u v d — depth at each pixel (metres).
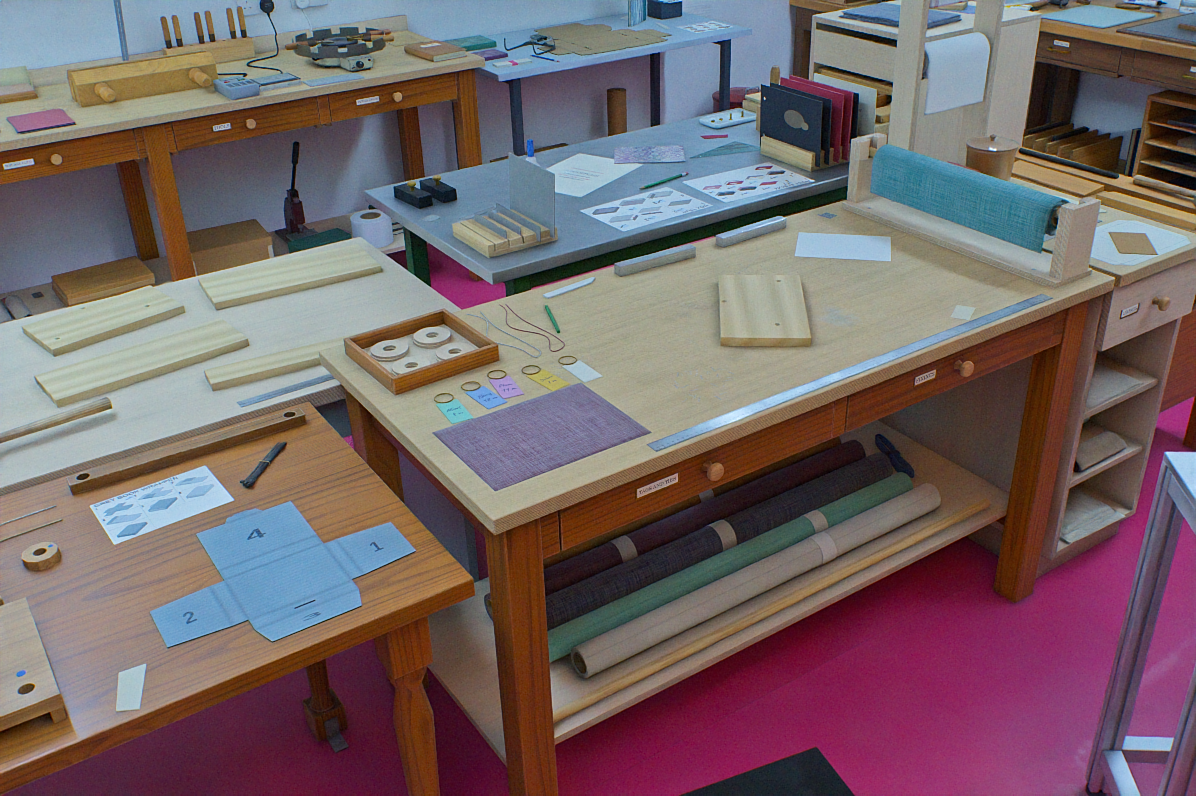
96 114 3.712
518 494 1.780
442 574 1.756
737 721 2.505
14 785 1.450
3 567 1.804
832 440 2.955
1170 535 1.977
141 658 1.610
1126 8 4.789
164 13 4.230
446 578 1.748
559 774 2.389
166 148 3.775
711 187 2.916
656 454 1.870
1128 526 3.084
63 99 3.895
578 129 5.435
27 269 4.313
